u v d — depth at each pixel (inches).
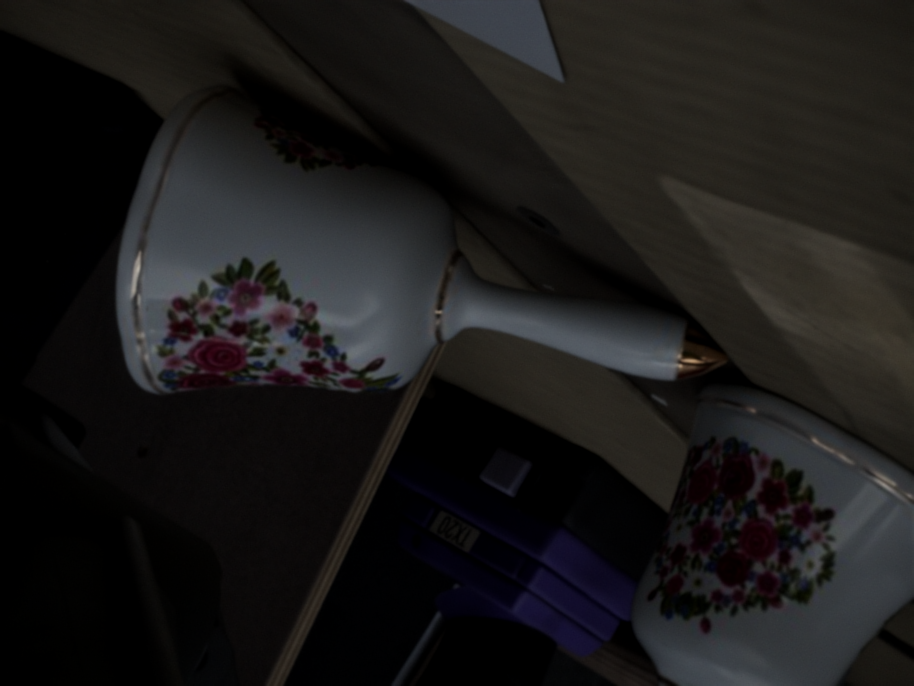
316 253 15.37
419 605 42.75
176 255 15.35
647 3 9.31
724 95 9.88
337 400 21.75
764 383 15.83
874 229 10.42
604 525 27.02
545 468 26.99
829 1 7.99
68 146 21.16
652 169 11.96
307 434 21.90
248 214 15.41
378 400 21.33
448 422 28.91
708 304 14.42
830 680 16.04
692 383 18.34
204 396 23.28
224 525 22.33
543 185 14.54
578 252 15.99
